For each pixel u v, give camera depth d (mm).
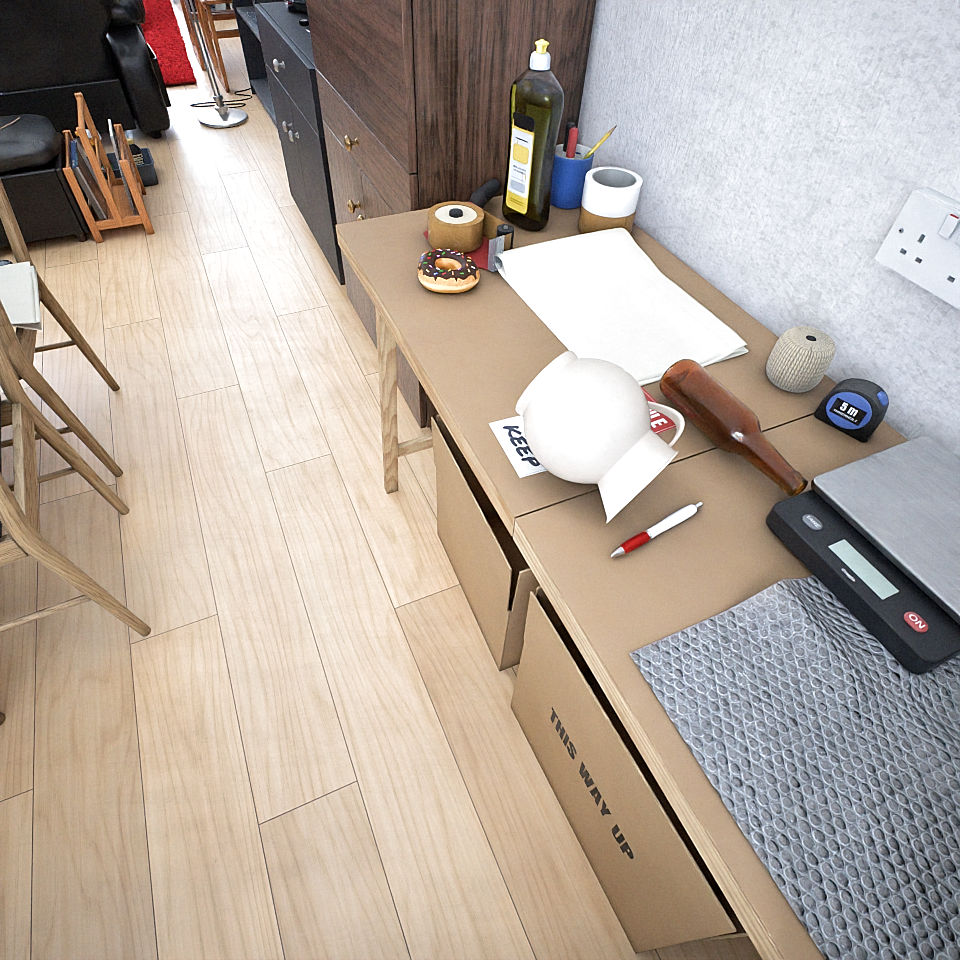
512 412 808
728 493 724
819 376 823
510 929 1033
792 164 865
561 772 1086
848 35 744
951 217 669
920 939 444
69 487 1644
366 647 1364
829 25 761
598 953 1014
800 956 435
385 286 1001
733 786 510
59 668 1312
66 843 1097
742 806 500
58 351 2027
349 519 1598
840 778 516
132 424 1809
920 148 708
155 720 1246
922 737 541
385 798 1162
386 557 1523
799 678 574
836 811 499
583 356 890
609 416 624
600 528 685
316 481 1682
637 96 1107
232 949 1004
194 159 3068
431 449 1774
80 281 2308
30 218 2344
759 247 959
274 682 1305
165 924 1024
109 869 1073
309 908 1045
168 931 1018
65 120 2968
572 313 962
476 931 1030
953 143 676
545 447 657
